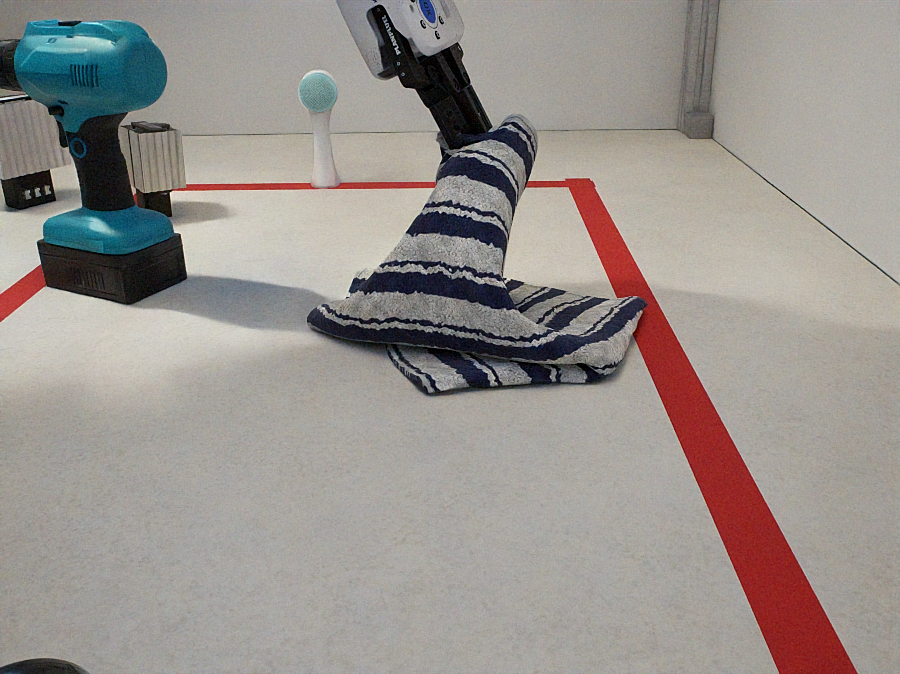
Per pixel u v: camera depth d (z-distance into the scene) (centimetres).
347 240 90.9
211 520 46.5
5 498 48.6
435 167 120.6
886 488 48.1
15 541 44.9
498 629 38.7
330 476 50.2
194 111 143.3
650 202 102.5
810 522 45.4
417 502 47.7
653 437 53.6
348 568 42.7
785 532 44.7
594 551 43.6
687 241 88.9
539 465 50.9
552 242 89.2
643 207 100.6
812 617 38.9
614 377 61.1
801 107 99.3
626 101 141.5
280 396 59.3
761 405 57.1
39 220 100.0
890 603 39.6
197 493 48.8
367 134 143.0
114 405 58.5
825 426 54.4
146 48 68.5
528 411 56.9
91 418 56.9
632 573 42.0
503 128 62.7
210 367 63.6
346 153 129.9
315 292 77.2
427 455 52.1
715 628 38.5
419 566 42.7
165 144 95.4
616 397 58.4
